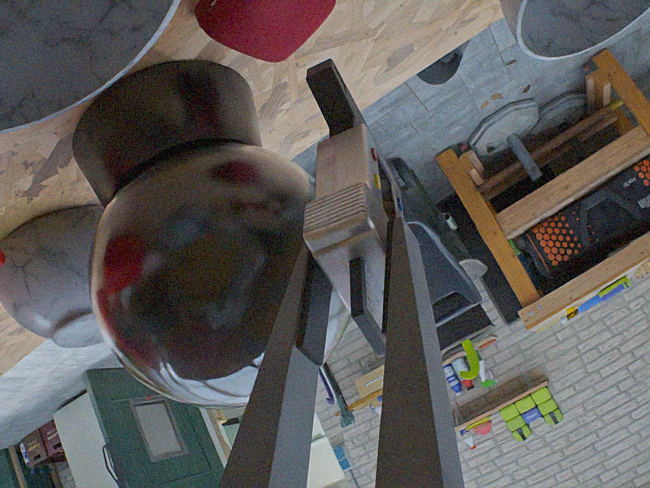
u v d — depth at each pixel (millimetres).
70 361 3365
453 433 115
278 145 416
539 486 3127
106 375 3721
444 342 2873
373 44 356
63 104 199
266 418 125
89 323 378
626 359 3033
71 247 358
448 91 2458
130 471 3417
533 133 3138
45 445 4350
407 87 2293
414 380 113
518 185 3448
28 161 308
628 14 325
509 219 2805
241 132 305
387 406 112
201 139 287
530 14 329
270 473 115
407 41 367
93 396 3539
